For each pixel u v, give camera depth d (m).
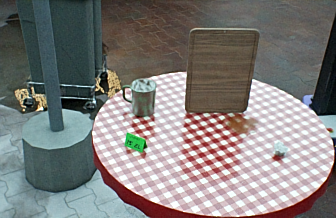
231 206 1.023
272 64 3.987
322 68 2.758
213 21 4.819
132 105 1.319
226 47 1.233
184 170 1.123
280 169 1.142
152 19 4.800
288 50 4.252
